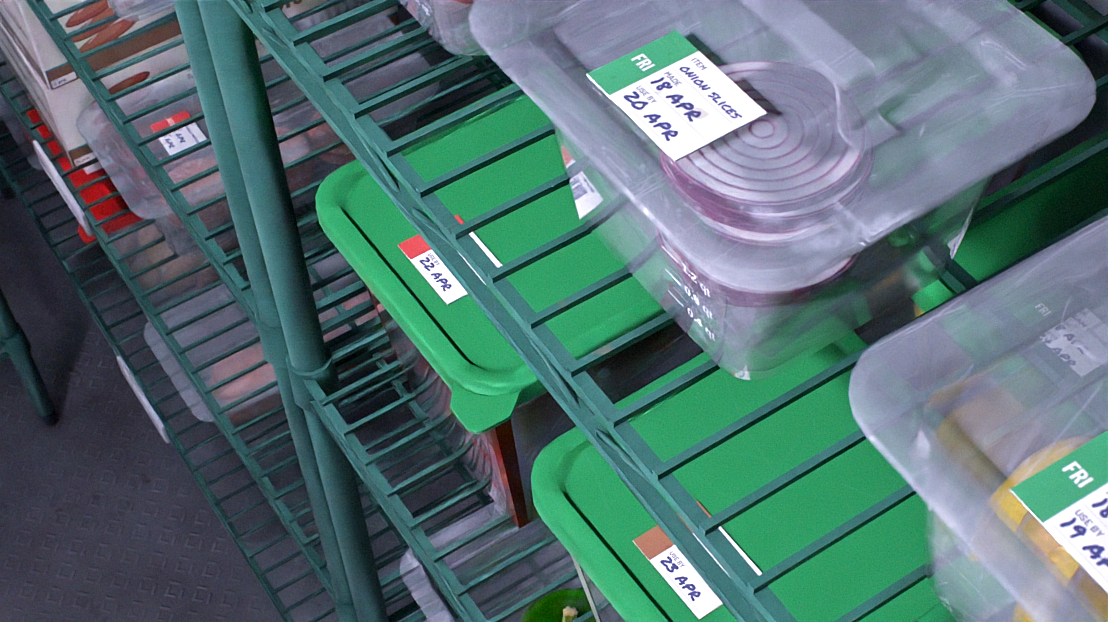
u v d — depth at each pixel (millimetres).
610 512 807
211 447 2202
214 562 2094
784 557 789
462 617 1017
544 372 666
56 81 1649
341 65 742
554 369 660
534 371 672
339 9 1797
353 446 1069
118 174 1925
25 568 2096
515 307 658
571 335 875
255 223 997
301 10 1769
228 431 1536
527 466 956
